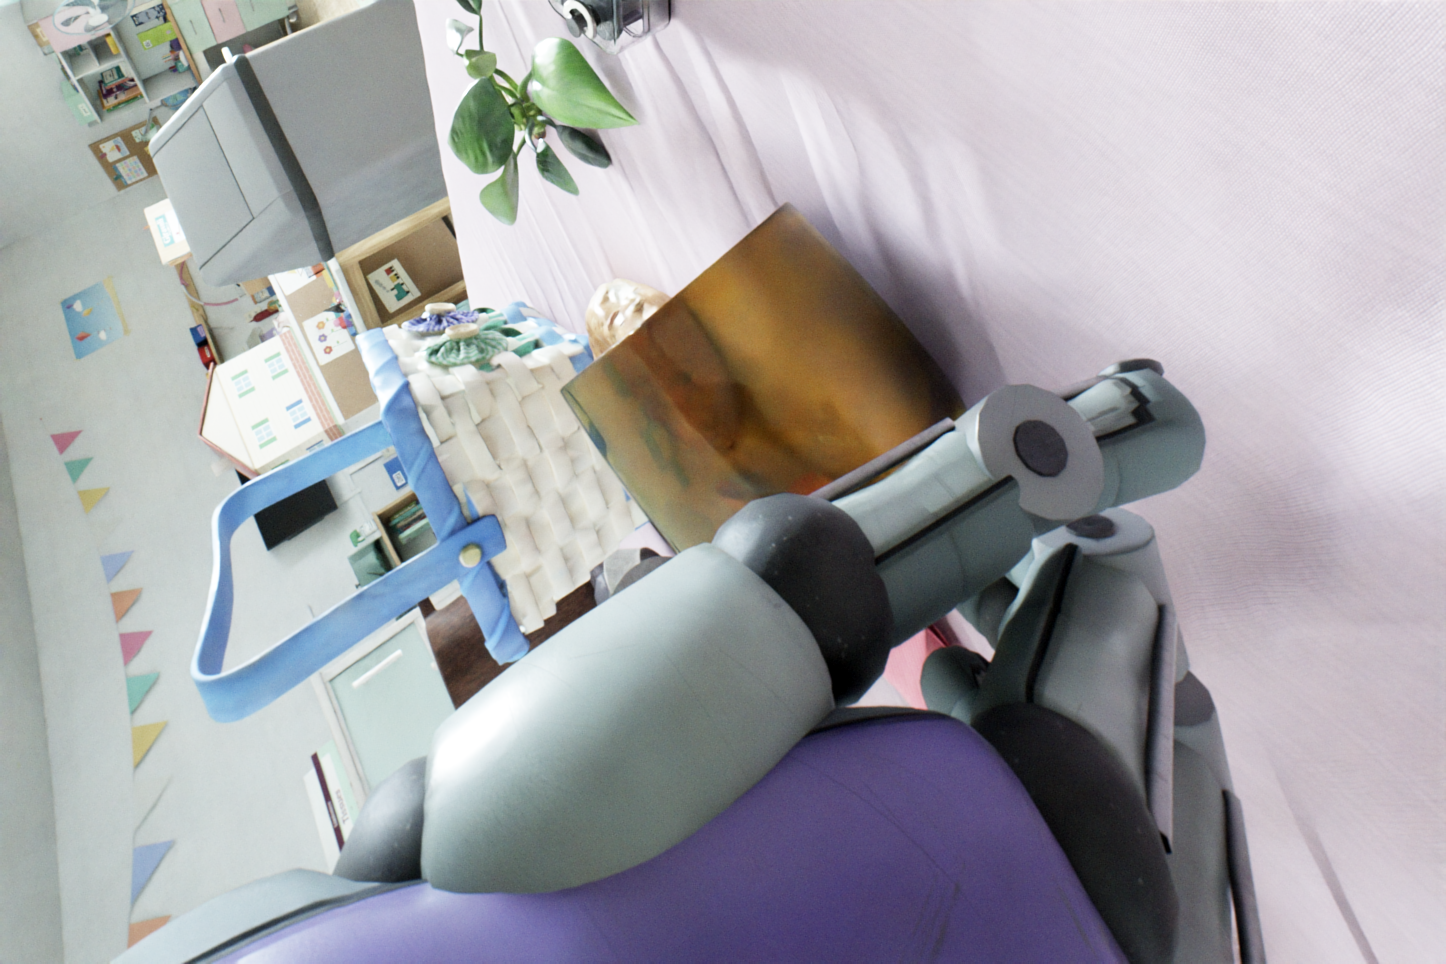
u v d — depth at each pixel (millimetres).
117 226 5556
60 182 5374
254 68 1540
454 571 333
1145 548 95
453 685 640
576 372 390
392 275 3366
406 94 1570
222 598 361
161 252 3483
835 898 56
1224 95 111
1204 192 118
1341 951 159
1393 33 91
